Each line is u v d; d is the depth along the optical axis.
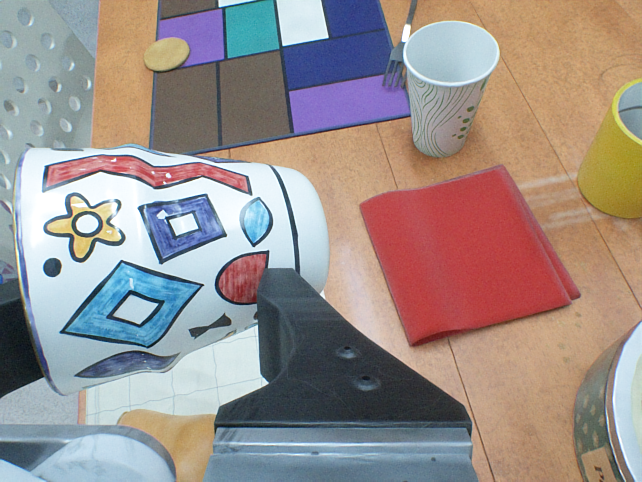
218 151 0.547
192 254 0.144
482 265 0.439
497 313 0.415
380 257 0.451
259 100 0.573
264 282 0.143
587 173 0.446
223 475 0.073
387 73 0.563
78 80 0.899
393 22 0.614
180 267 0.142
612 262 0.431
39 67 0.819
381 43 0.594
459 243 0.452
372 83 0.564
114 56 0.648
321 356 0.102
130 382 0.431
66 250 0.130
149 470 0.057
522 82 0.542
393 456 0.077
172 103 0.588
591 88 0.527
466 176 0.487
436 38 0.455
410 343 0.411
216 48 0.626
